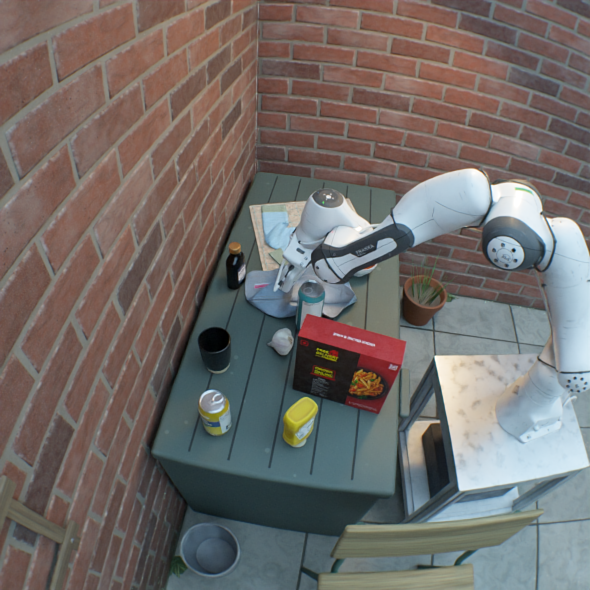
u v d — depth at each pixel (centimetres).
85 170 53.2
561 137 135.4
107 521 71.7
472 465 93.3
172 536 120.8
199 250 117.0
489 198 70.0
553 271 67.5
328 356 87.4
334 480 86.5
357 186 160.5
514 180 73.0
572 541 121.4
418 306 180.1
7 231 39.2
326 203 92.8
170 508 116.2
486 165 153.9
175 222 95.0
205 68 91.0
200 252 118.3
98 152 55.5
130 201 69.8
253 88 142.8
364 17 120.2
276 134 161.4
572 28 101.3
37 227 44.9
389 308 119.9
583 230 163.6
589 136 130.5
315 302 102.1
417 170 162.6
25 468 45.9
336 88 143.0
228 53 105.5
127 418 81.5
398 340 85.9
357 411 98.1
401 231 79.0
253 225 140.6
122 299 73.3
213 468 87.4
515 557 120.8
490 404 105.0
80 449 61.6
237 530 130.5
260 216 144.0
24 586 41.3
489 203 70.5
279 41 132.1
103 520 70.4
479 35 115.7
